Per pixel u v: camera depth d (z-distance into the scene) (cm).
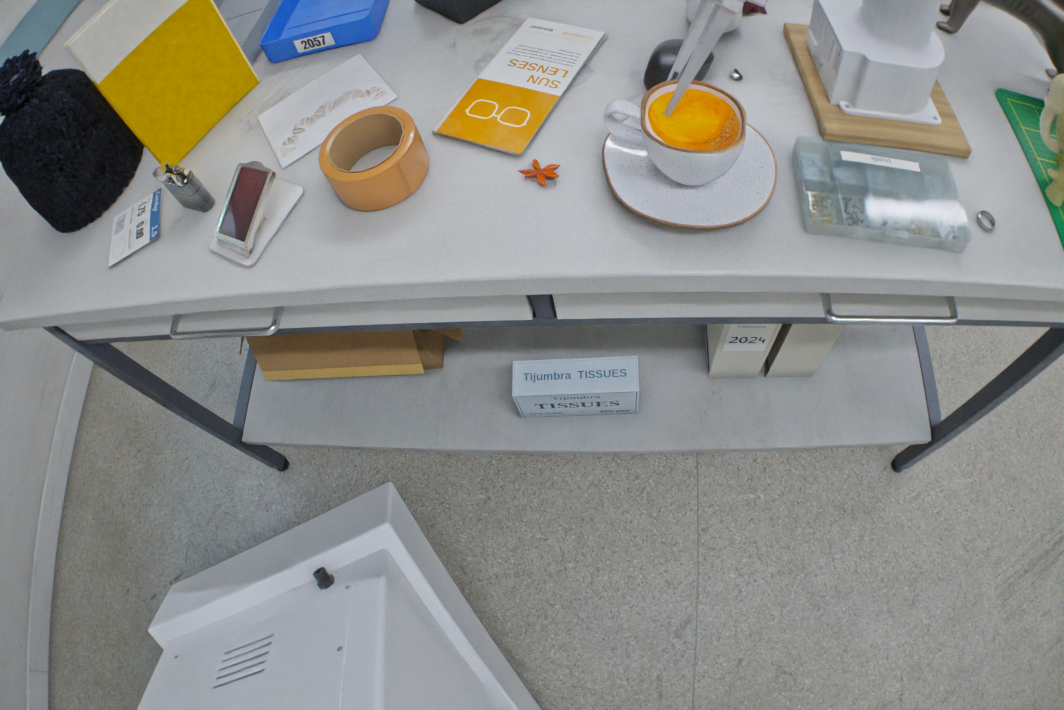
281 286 56.1
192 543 143.3
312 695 54.7
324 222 58.3
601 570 126.6
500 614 126.2
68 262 65.5
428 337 116.4
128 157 67.0
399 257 54.9
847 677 106.7
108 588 141.6
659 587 123.1
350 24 66.7
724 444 110.4
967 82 54.1
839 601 114.0
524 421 118.7
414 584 82.0
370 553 79.9
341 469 145.1
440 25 68.7
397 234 56.0
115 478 155.1
